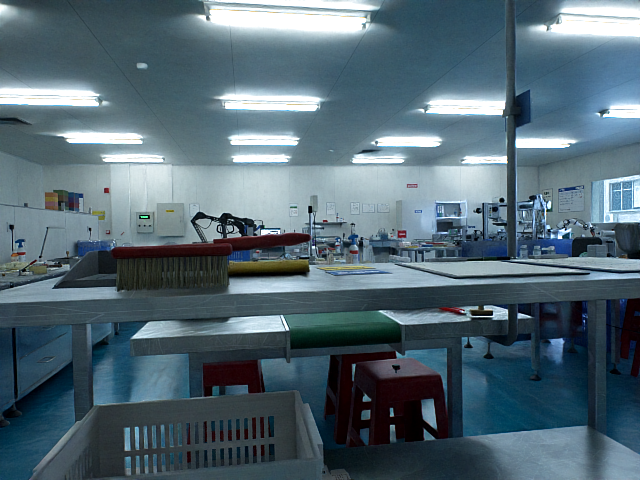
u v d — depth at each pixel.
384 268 0.922
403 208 11.682
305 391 2.979
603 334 1.146
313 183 11.784
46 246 4.659
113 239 10.997
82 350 0.958
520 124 1.240
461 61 4.720
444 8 3.583
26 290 0.658
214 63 4.643
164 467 1.005
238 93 5.651
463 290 0.626
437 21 3.804
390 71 4.975
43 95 5.558
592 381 1.158
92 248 5.824
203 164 11.320
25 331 2.730
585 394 2.829
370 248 2.861
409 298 0.615
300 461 0.676
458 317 1.339
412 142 8.871
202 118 6.835
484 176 12.502
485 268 0.824
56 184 10.842
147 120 6.890
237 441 0.958
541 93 5.899
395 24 3.844
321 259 3.515
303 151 9.784
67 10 3.498
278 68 4.819
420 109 6.565
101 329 4.144
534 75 5.197
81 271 0.794
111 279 0.725
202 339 1.171
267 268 0.815
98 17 3.620
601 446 1.062
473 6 3.559
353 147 9.426
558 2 3.522
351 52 4.427
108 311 0.556
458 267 0.857
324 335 1.222
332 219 11.883
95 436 0.895
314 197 3.652
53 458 0.700
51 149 9.016
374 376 1.796
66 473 0.751
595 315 1.143
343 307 0.601
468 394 2.868
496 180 12.559
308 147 9.334
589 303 1.162
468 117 7.090
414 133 8.184
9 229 3.920
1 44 4.088
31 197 10.266
